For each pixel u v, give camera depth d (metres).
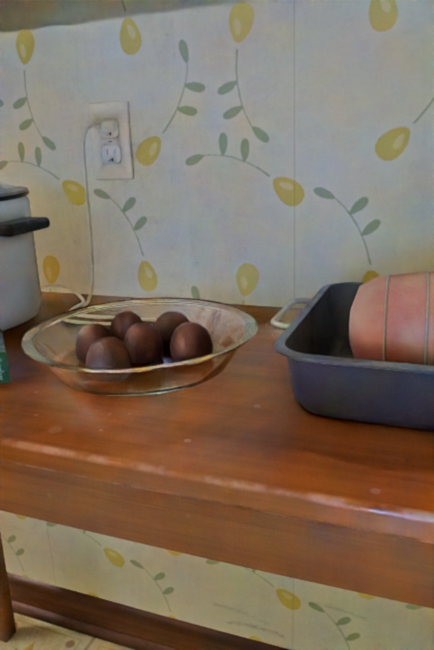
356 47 0.757
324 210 0.834
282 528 0.479
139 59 0.864
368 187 0.803
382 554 0.453
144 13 0.842
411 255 0.809
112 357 0.595
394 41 0.740
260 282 0.900
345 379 0.485
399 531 0.392
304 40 0.777
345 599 1.016
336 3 0.750
